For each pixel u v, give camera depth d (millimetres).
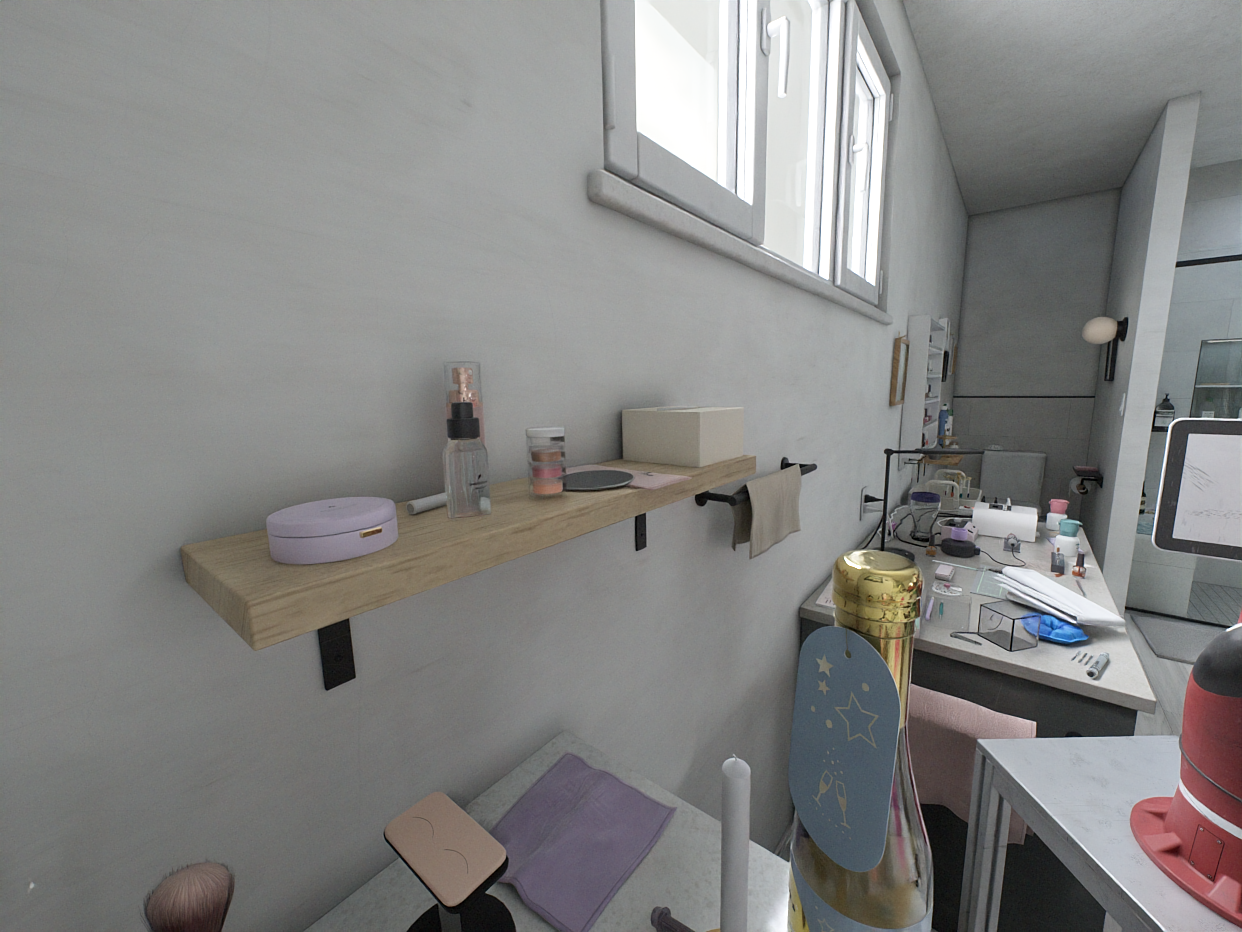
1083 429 3522
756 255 878
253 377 332
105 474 281
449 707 474
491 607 504
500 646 518
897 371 1970
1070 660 1025
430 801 379
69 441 269
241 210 319
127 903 303
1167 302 2326
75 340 268
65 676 275
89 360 273
